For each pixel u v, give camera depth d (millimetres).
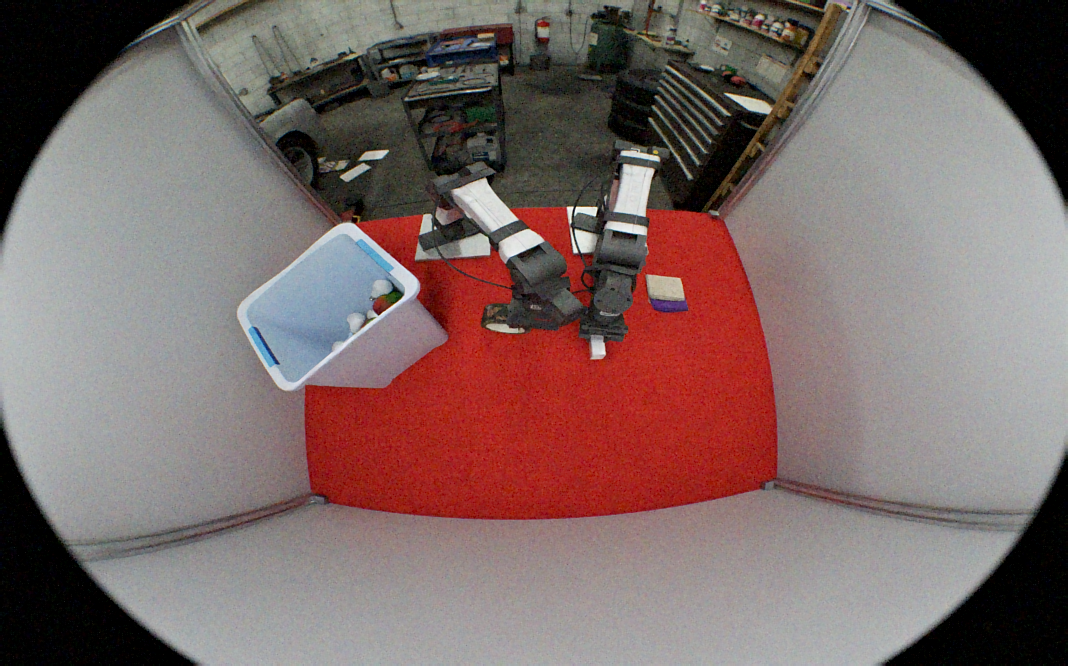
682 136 1495
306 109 1519
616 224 492
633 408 760
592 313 587
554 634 197
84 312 146
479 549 479
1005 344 122
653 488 690
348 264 622
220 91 242
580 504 680
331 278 616
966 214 160
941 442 223
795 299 675
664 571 343
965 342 209
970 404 182
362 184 2023
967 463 146
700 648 123
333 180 2062
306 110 1521
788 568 247
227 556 223
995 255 124
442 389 775
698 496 677
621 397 769
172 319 349
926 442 258
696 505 652
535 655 150
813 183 512
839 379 524
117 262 206
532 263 481
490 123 1584
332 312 697
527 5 1681
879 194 340
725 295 861
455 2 1509
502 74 2734
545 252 485
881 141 267
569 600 284
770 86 1032
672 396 769
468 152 1925
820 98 342
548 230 927
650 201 1935
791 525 395
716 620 174
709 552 381
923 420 280
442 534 547
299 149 1653
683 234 929
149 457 232
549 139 2164
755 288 847
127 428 206
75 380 118
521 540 531
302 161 1792
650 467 709
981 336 175
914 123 163
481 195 466
